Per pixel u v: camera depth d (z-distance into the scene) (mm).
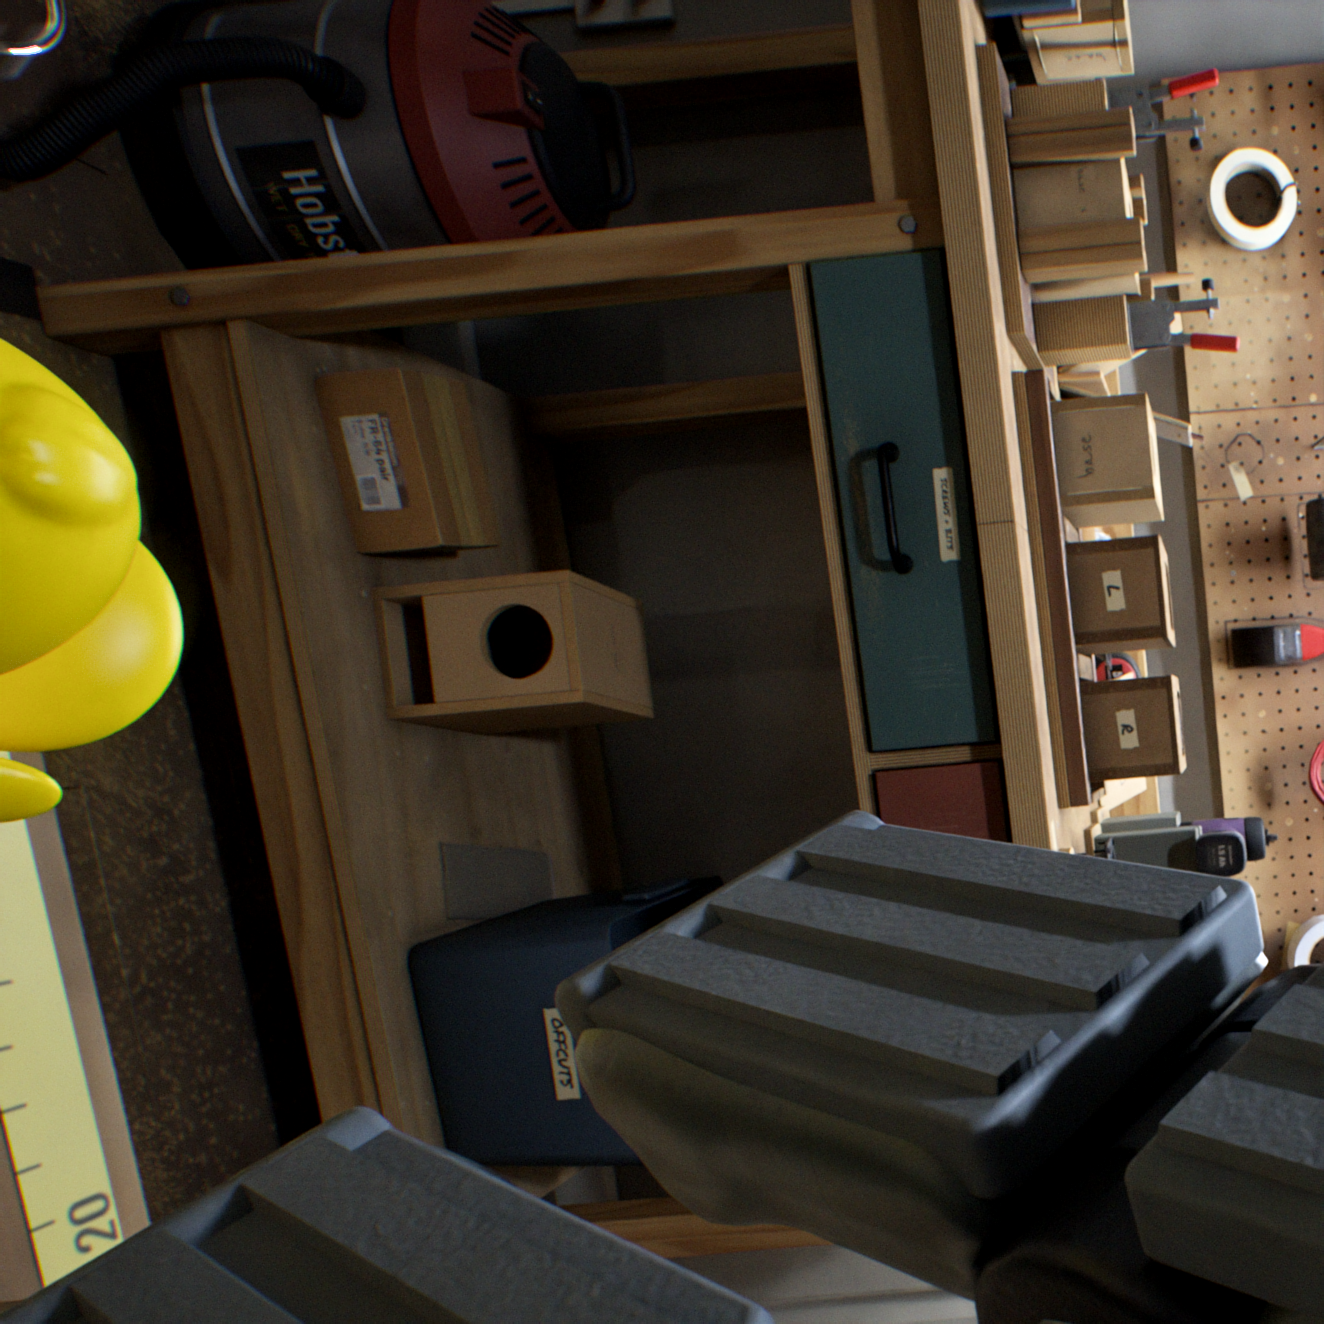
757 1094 55
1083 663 1396
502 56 1351
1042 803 1263
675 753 1896
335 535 1337
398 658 1403
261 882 1452
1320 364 1776
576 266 1222
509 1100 1414
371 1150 53
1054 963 55
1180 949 56
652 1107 58
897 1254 56
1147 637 1337
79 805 1232
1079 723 1329
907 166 1216
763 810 1908
